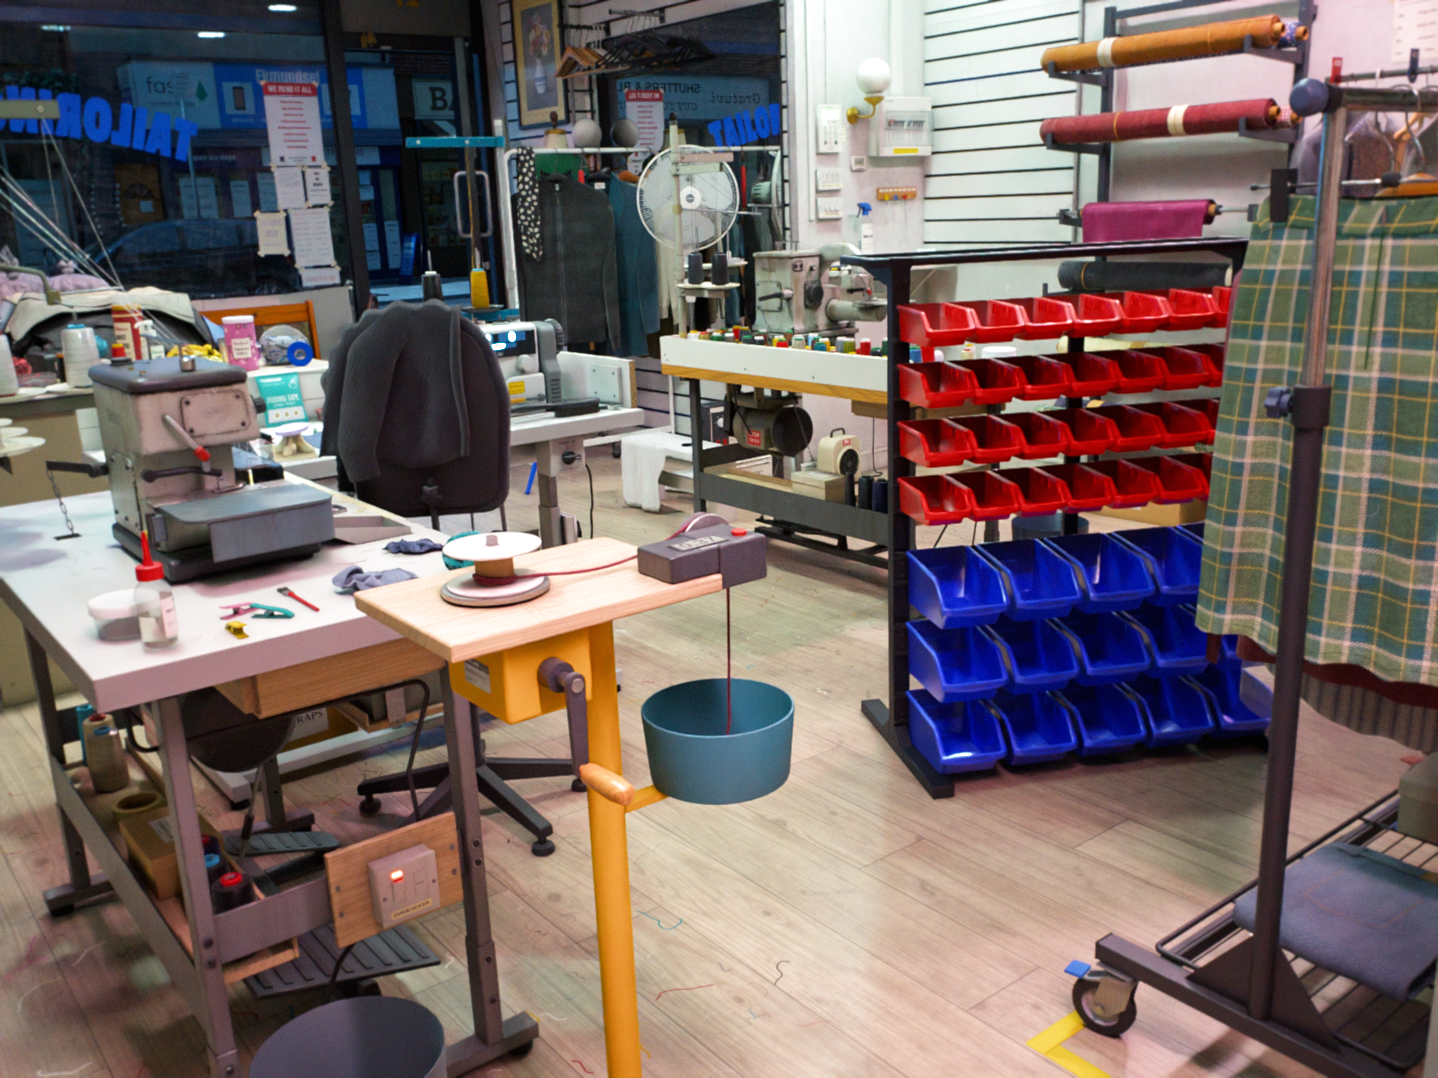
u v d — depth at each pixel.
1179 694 2.942
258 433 1.849
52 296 2.221
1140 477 2.766
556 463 3.108
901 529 2.825
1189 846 2.486
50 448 3.425
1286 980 1.686
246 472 2.034
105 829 2.095
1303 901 1.896
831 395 3.810
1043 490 2.763
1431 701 1.674
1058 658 2.799
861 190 5.645
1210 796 2.684
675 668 3.554
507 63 6.885
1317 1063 1.653
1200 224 4.483
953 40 5.579
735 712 1.592
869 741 3.026
